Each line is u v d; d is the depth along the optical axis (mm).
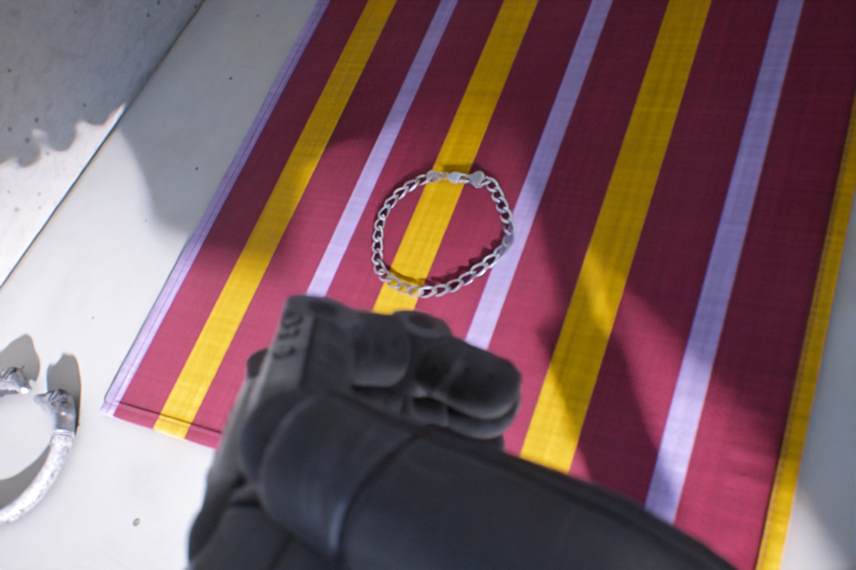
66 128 491
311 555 108
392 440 107
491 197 356
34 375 414
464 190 363
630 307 307
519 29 399
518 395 175
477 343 323
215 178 436
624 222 325
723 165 321
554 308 318
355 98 419
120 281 424
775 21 345
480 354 156
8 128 463
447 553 97
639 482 275
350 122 412
